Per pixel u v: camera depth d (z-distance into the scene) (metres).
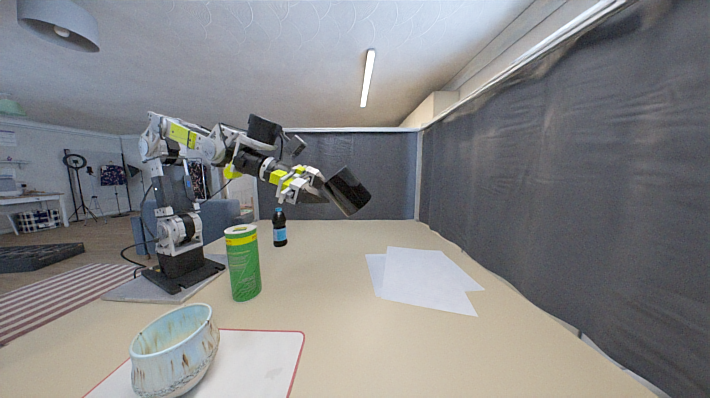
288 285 0.432
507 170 0.435
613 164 0.250
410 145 0.996
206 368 0.215
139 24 1.112
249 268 0.371
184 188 0.443
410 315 0.338
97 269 1.690
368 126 3.899
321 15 1.120
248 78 1.872
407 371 0.238
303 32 1.261
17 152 2.739
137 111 2.713
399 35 1.295
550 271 0.328
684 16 0.174
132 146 4.357
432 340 0.284
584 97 0.276
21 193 2.790
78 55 1.350
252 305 0.362
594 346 0.462
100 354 0.243
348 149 0.997
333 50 1.460
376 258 0.571
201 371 0.206
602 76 0.255
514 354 0.256
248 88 2.096
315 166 1.016
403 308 0.356
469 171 0.592
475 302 0.369
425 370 0.239
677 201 0.187
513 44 1.233
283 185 0.301
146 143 0.381
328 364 0.248
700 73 0.168
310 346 0.275
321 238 0.751
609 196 0.255
